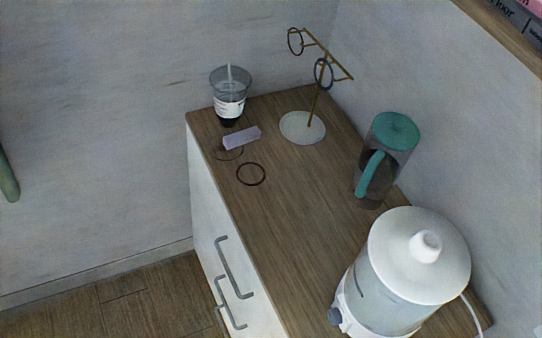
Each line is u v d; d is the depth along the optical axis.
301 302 0.838
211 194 1.088
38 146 1.011
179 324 1.537
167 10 0.899
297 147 1.093
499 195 0.785
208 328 1.542
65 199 1.198
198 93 1.126
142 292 1.594
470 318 0.852
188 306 1.584
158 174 1.303
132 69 0.975
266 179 1.018
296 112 1.159
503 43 0.474
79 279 1.533
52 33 0.814
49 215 1.217
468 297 0.883
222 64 1.087
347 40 1.111
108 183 1.232
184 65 1.035
